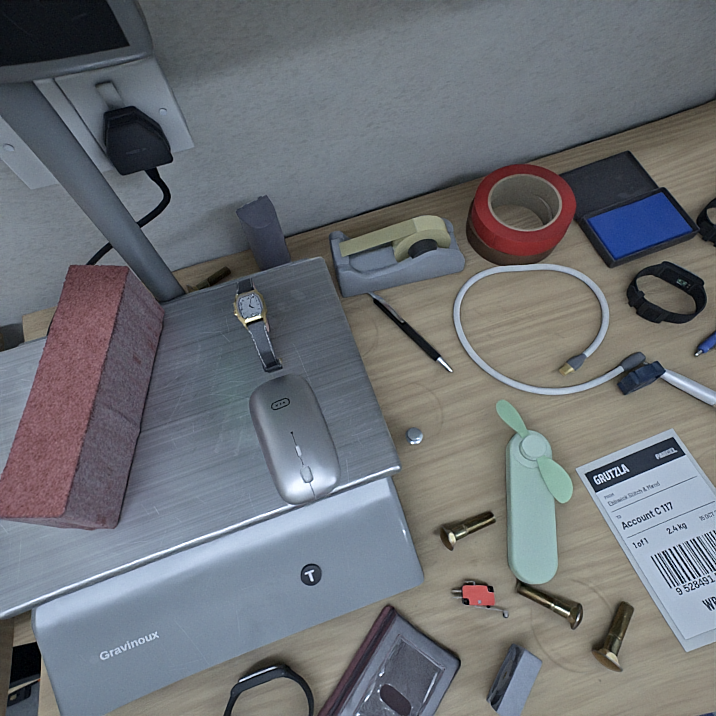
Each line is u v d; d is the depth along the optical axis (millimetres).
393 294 619
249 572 434
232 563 432
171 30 429
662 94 697
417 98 565
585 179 669
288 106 522
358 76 518
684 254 622
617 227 625
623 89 662
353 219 666
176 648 433
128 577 426
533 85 605
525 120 650
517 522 486
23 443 376
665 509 508
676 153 682
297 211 655
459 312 600
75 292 425
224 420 454
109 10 292
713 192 655
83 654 424
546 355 578
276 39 461
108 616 423
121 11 294
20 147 437
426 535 509
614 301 601
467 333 594
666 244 614
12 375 481
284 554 437
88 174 380
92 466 386
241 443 445
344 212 685
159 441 449
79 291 425
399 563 451
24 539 423
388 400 565
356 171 628
